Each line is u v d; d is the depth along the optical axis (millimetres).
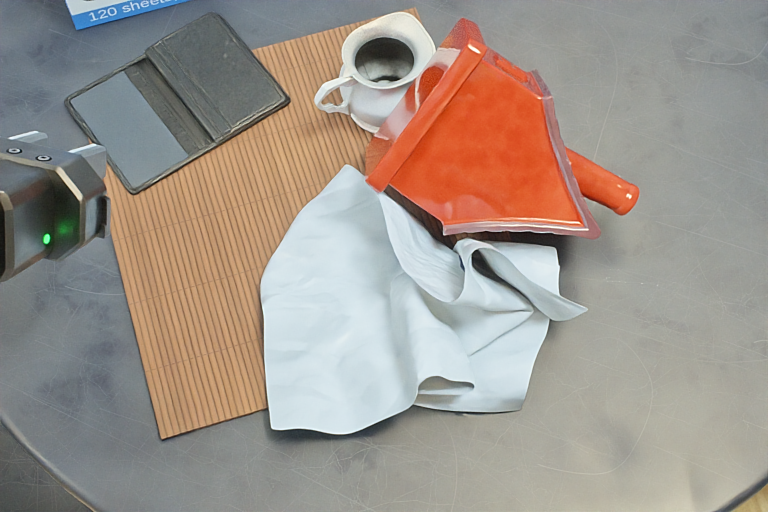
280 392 721
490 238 780
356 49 786
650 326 754
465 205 720
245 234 784
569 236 784
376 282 763
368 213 754
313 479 714
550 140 702
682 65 843
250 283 768
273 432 727
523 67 844
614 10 865
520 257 753
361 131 818
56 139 825
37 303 769
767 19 859
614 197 742
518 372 718
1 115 835
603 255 777
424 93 705
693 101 829
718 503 703
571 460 716
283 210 792
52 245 614
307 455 721
